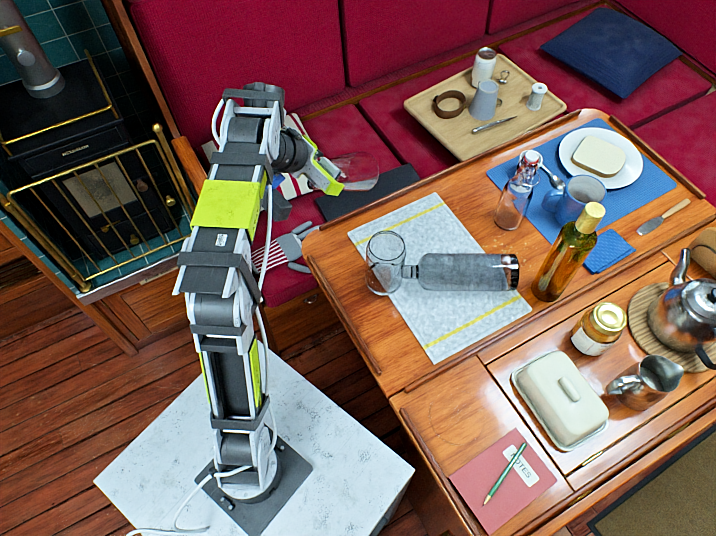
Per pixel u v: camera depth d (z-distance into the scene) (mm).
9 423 1667
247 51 1500
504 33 1958
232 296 614
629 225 1153
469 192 1202
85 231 1320
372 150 1665
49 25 1359
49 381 1737
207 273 579
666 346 997
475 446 913
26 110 1147
